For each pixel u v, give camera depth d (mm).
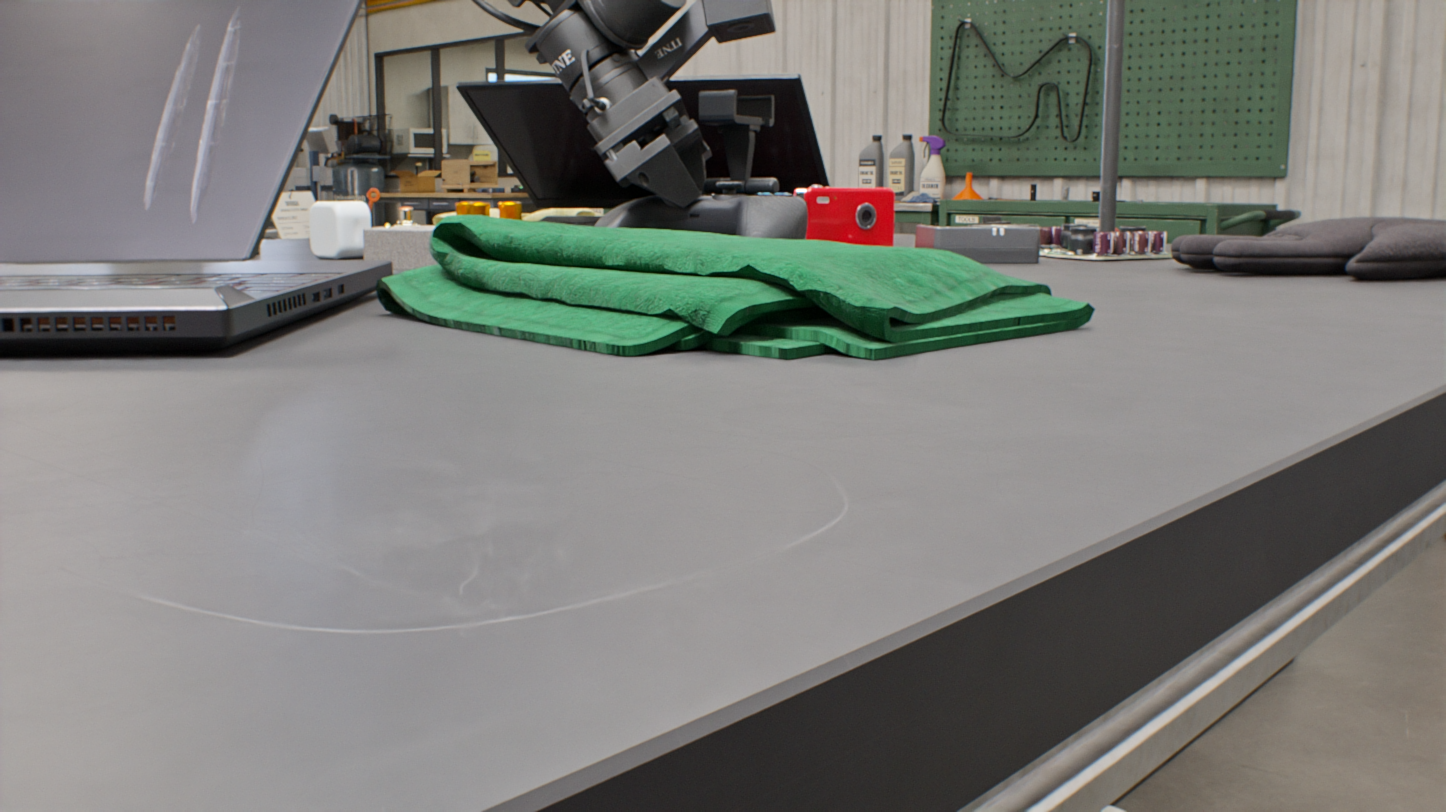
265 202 479
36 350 438
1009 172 4565
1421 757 2092
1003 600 186
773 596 183
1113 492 245
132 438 295
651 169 864
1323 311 612
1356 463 314
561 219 1493
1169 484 251
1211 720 287
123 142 511
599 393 361
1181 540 233
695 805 140
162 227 465
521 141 1359
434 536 213
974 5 4572
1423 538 421
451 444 290
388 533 215
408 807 120
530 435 300
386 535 214
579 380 385
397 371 404
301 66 565
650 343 441
